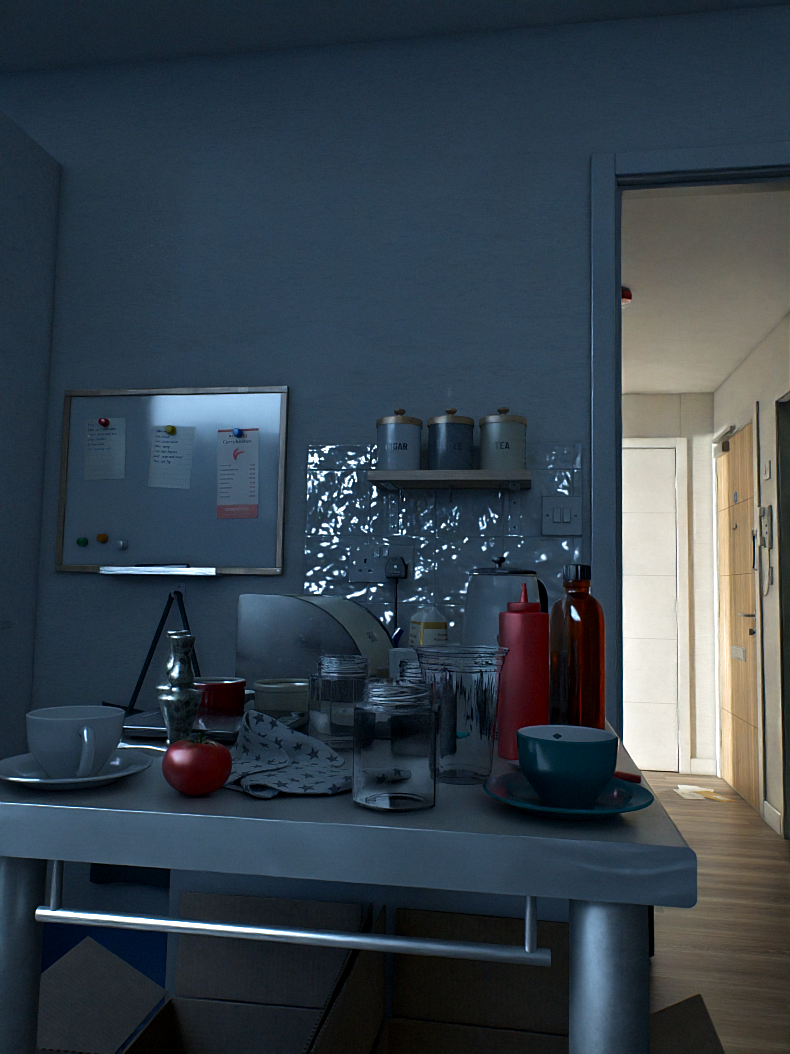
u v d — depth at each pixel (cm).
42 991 101.0
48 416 201.6
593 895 59.3
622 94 186.5
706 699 511.4
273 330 194.5
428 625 150.9
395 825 62.9
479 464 183.3
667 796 450.1
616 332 181.9
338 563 186.3
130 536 194.3
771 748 398.7
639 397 535.2
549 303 184.8
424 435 186.6
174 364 197.6
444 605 181.7
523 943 106.9
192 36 196.8
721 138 182.1
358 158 195.0
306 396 191.8
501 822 64.3
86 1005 102.7
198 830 64.2
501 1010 106.5
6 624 176.7
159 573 187.0
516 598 138.4
